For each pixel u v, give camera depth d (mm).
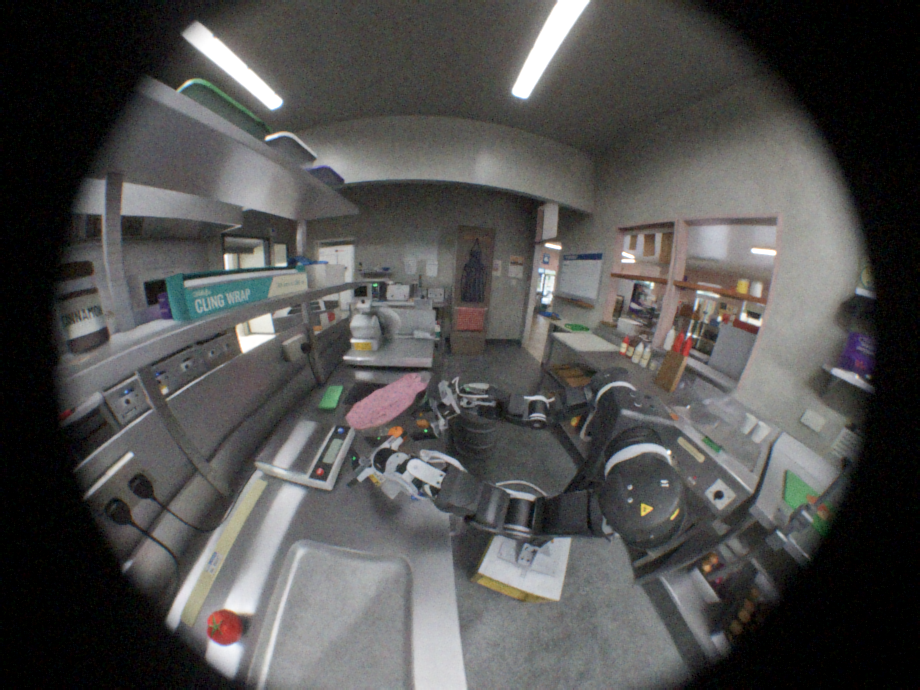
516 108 1029
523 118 1146
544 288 8730
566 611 336
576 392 435
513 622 332
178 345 88
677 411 609
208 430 203
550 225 4730
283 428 413
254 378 385
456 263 2835
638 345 1183
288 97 541
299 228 534
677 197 745
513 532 221
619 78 420
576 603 361
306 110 761
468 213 3089
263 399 439
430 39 394
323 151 1154
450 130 1277
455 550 716
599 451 247
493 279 3567
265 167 180
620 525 115
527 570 390
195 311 129
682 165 602
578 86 627
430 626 113
